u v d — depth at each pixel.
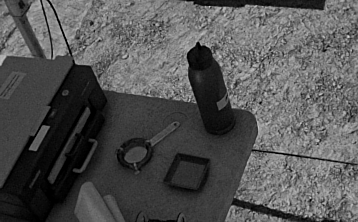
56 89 1.406
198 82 1.275
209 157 1.364
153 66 2.709
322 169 2.156
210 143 1.391
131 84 2.659
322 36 2.621
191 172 1.339
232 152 1.361
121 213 1.306
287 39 2.652
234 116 1.432
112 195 1.345
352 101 2.340
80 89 1.418
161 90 2.596
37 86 1.423
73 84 1.418
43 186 1.312
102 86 2.689
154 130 1.453
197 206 1.281
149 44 2.818
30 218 1.306
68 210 1.339
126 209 1.311
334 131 2.260
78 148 1.400
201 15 2.884
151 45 2.810
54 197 1.336
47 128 1.335
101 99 1.515
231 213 2.108
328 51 2.552
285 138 2.287
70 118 1.389
